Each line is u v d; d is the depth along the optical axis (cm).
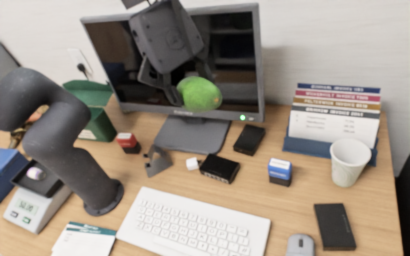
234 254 59.5
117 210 76.7
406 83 74.1
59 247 71.0
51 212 79.1
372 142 67.4
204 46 49.8
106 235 70.4
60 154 59.9
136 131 99.0
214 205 68.8
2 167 88.4
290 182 70.9
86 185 69.3
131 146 87.2
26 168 86.6
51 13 100.3
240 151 80.4
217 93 46.8
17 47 122.7
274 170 66.5
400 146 90.1
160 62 43.4
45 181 82.4
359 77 77.4
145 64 44.1
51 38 110.4
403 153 91.8
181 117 96.4
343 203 64.0
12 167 91.4
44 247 73.5
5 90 56.2
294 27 73.4
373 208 61.7
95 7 91.3
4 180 89.1
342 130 69.6
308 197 66.9
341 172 62.4
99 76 117.7
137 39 44.2
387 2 62.0
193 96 47.3
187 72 73.0
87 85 97.3
